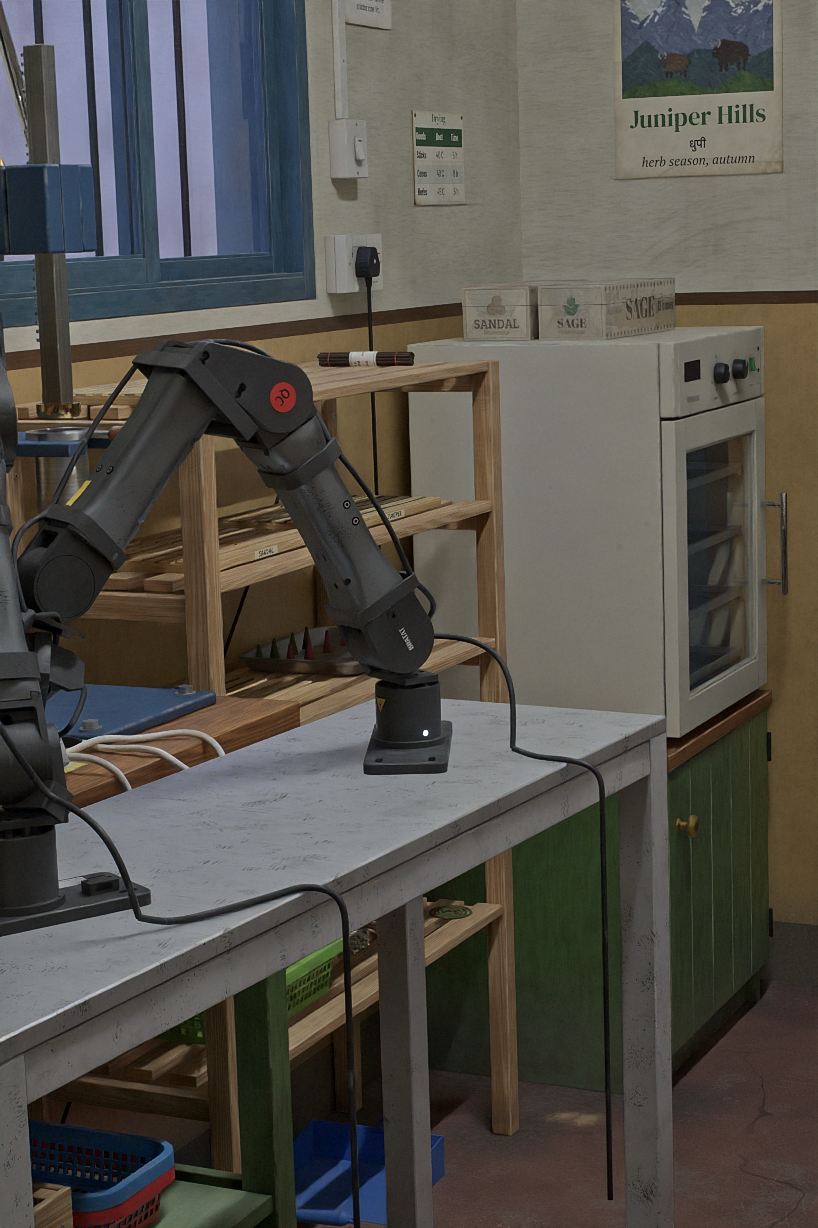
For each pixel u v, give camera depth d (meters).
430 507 3.400
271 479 2.165
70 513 2.051
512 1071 3.630
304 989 3.125
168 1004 1.667
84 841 1.984
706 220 4.162
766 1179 3.445
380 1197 3.419
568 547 3.718
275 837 1.976
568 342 3.692
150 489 2.071
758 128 4.095
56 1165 2.702
